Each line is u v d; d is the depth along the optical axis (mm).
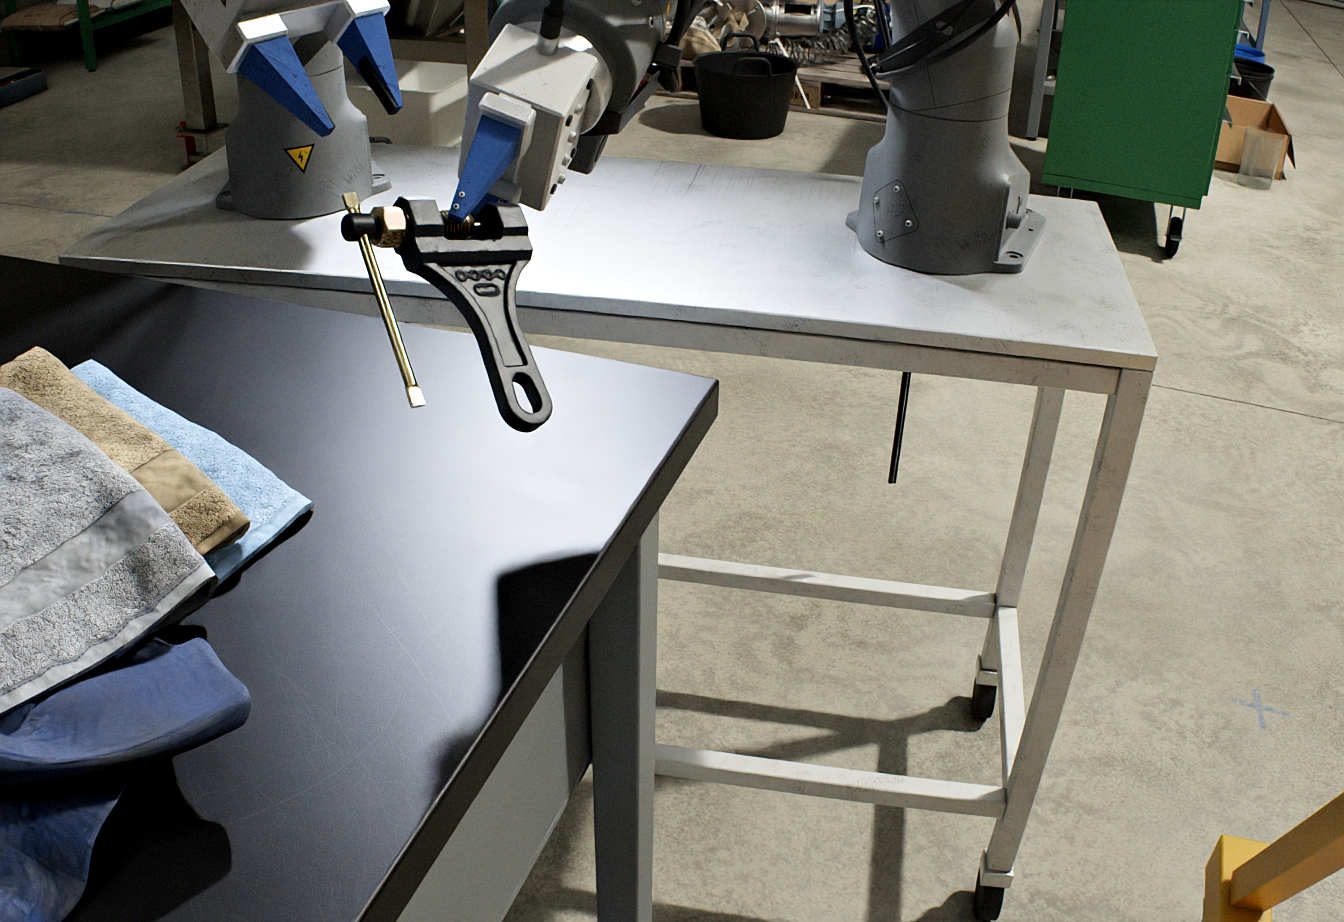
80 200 3411
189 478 603
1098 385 961
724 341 1008
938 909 1343
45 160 3778
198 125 3532
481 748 506
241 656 544
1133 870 1380
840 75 4101
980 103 995
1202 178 2938
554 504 657
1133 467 2186
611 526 640
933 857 1411
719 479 2136
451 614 575
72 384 650
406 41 3154
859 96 4401
